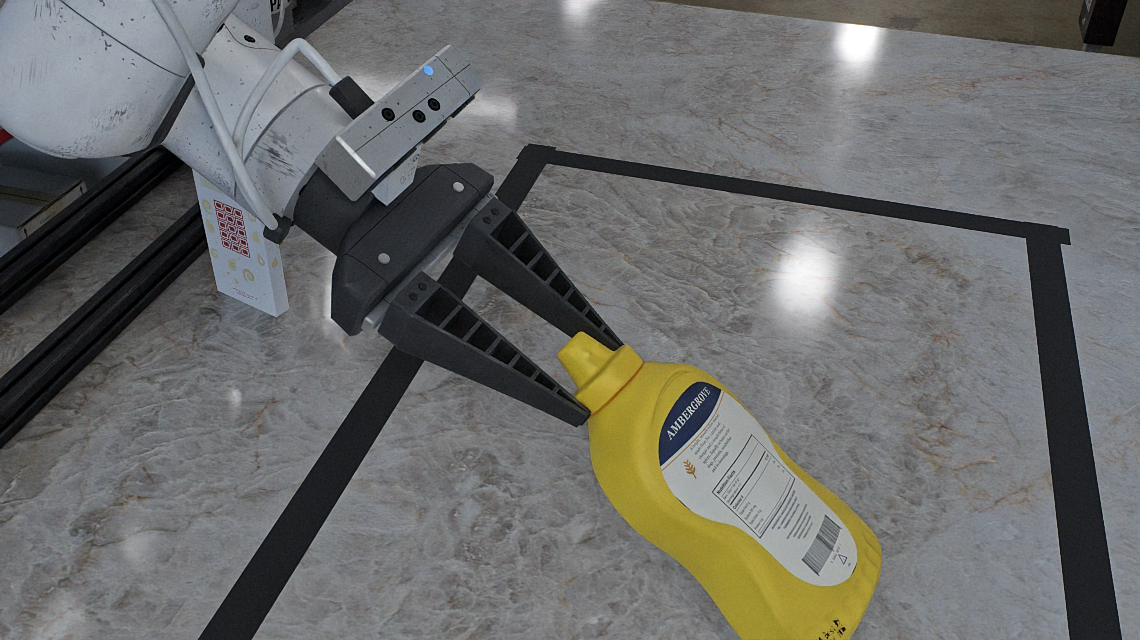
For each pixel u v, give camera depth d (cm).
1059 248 114.2
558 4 168.8
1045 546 81.0
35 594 76.2
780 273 109.7
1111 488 86.0
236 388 94.2
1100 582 78.3
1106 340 101.5
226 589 76.7
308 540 80.5
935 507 84.1
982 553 80.4
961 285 108.5
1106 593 77.5
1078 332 102.5
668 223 117.2
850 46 157.1
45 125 45.3
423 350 52.8
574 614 75.4
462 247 56.8
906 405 93.7
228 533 80.9
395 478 85.8
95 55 44.9
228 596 76.2
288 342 99.5
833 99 142.7
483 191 56.9
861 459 88.2
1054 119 138.9
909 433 90.8
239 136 48.3
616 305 104.9
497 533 81.3
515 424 91.0
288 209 53.0
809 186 124.1
